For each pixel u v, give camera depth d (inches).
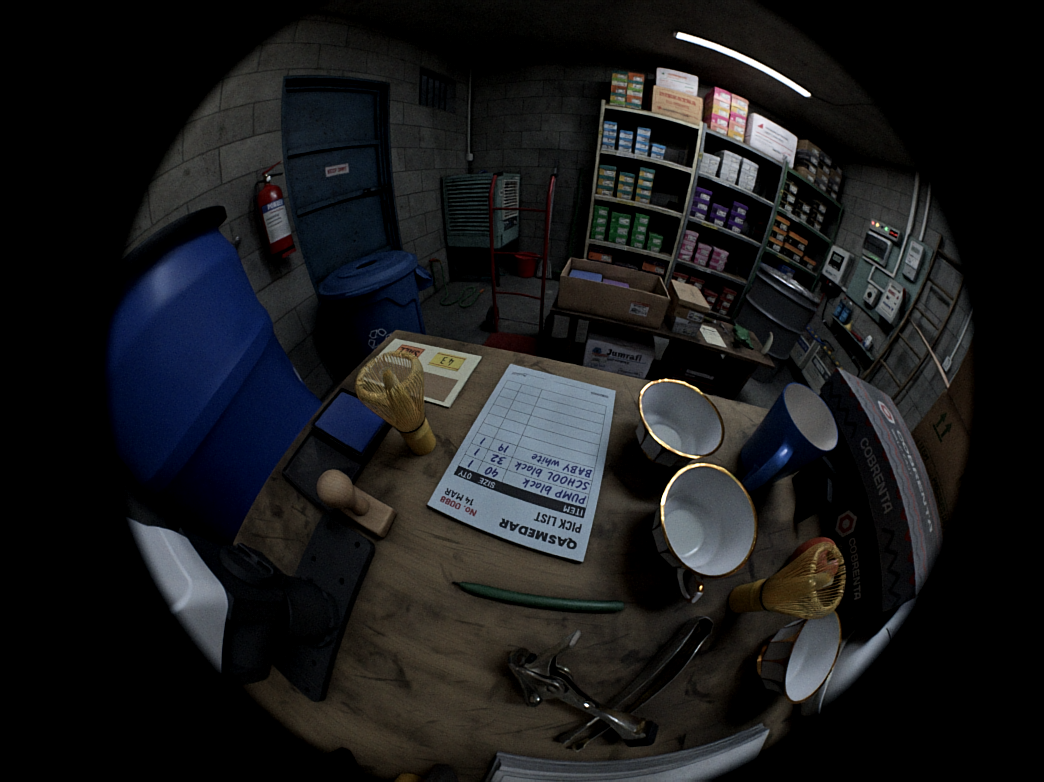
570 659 4.45
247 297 8.89
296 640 1.99
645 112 48.40
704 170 56.69
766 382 66.38
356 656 3.25
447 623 5.07
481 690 3.43
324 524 6.24
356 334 42.42
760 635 3.62
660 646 4.47
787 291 47.56
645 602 5.77
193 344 4.34
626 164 73.70
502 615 5.52
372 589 5.34
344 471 8.27
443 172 72.32
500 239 88.16
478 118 69.56
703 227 80.87
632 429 11.13
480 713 2.72
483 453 9.63
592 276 57.65
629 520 8.05
